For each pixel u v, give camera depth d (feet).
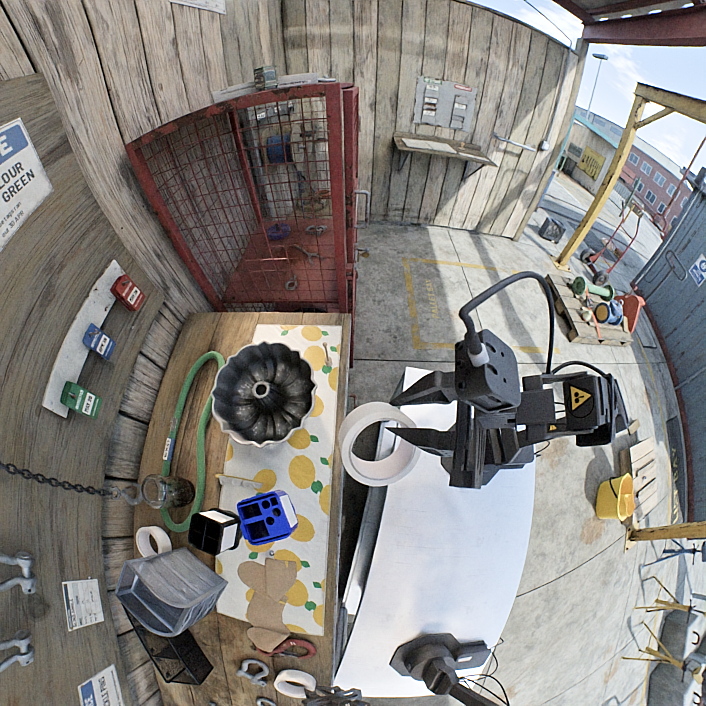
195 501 1.454
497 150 5.268
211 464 1.682
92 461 1.034
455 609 1.222
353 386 5.158
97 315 1.176
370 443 4.538
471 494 1.812
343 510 3.877
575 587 2.149
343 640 1.633
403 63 3.454
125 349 1.530
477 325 5.982
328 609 1.120
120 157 1.058
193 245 2.351
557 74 2.131
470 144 5.291
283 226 3.838
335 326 2.372
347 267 2.440
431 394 0.895
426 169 6.321
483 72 3.164
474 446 0.580
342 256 2.288
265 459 1.729
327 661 0.803
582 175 16.219
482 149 5.372
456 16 1.681
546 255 7.901
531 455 1.791
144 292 1.718
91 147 0.695
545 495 3.703
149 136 1.028
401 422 0.879
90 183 0.869
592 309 5.719
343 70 3.761
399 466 0.912
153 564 0.879
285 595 1.167
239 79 2.198
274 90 0.971
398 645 1.041
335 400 1.991
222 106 1.005
